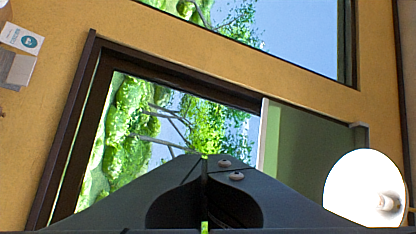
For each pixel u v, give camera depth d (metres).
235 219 0.093
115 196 0.085
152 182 0.094
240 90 1.317
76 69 1.040
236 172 0.098
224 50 1.313
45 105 0.972
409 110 1.661
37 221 0.901
